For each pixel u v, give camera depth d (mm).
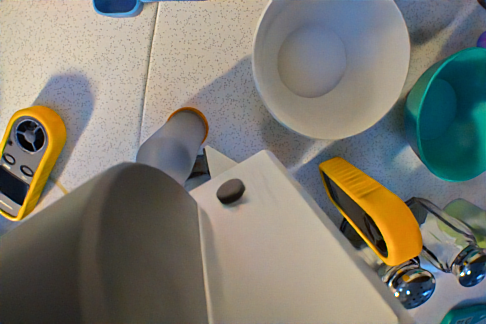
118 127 213
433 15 205
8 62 188
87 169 222
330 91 215
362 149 238
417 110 180
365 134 234
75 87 200
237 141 226
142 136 218
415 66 218
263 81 178
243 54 204
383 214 141
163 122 215
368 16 176
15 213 208
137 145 220
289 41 200
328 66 209
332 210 255
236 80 210
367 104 191
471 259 175
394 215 139
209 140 223
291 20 187
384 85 184
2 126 203
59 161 217
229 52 203
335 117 199
